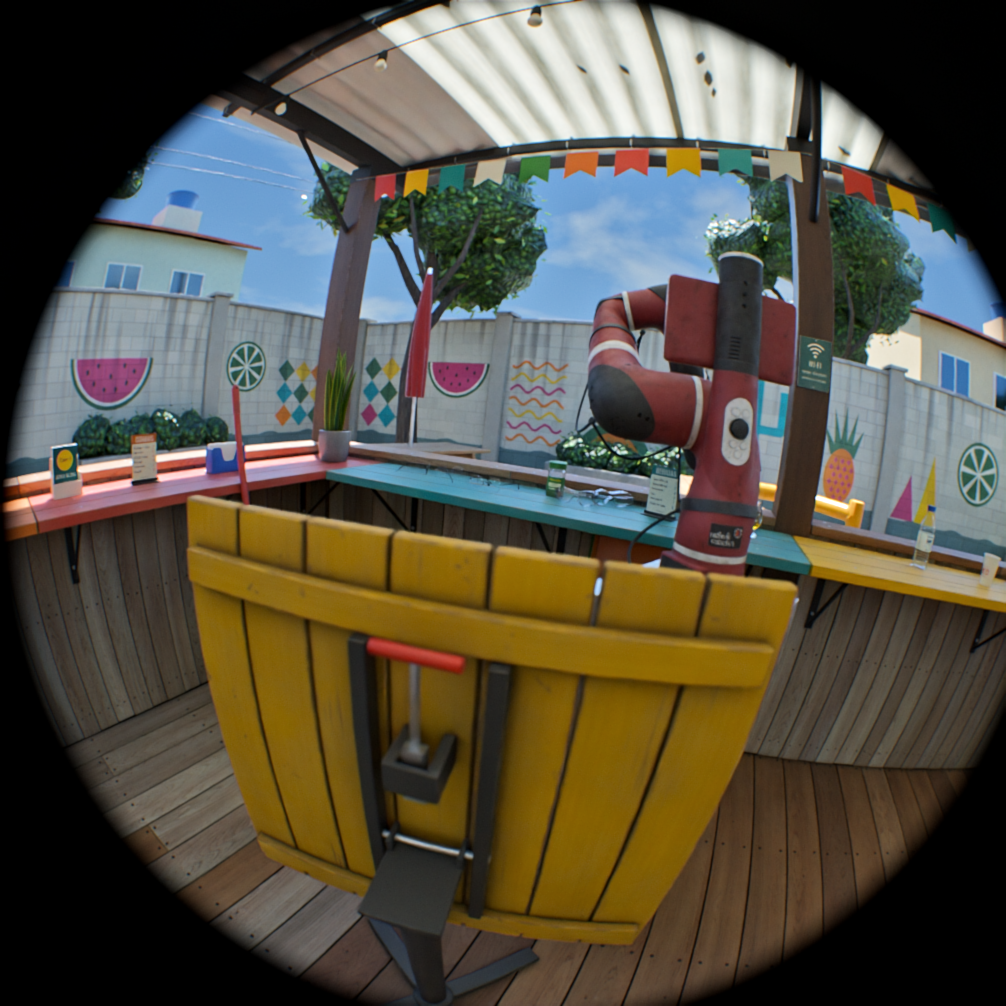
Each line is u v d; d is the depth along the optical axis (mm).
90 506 830
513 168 2168
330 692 479
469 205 5220
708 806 442
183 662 1486
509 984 652
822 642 1437
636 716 432
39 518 658
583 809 462
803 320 1294
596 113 1559
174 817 874
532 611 428
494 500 1457
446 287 6534
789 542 1313
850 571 1040
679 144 1606
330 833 536
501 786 470
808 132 1044
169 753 1131
